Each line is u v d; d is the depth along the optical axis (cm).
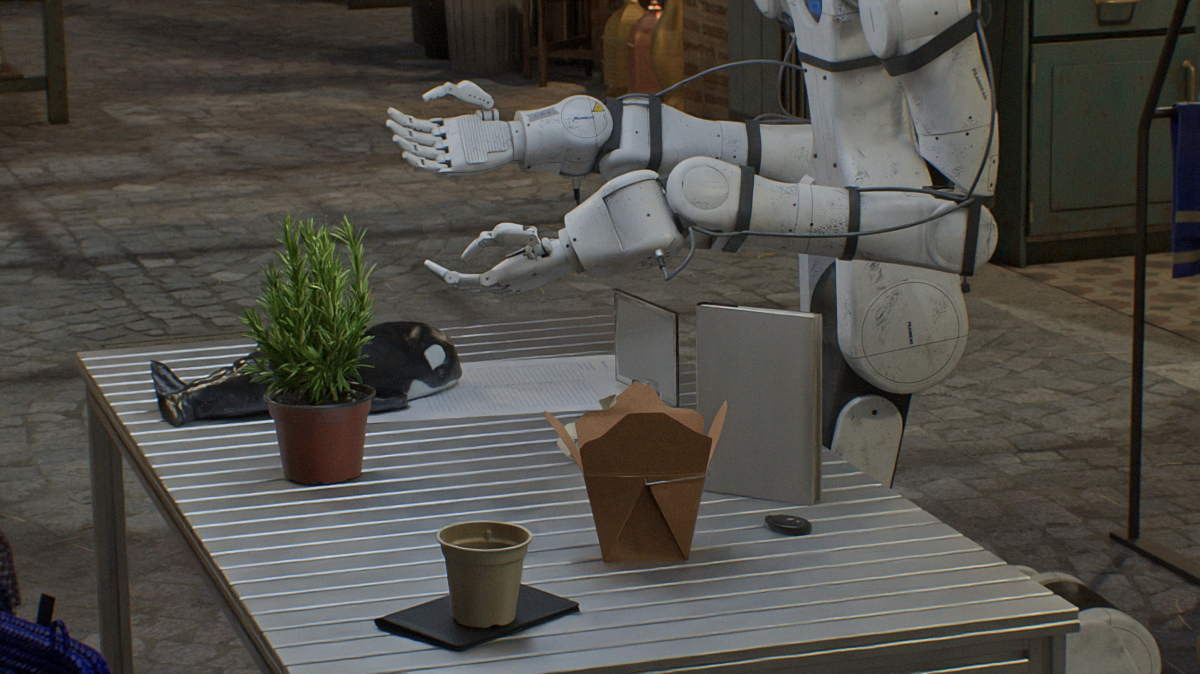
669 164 375.5
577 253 332.4
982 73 334.4
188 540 338.0
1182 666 493.6
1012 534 570.0
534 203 936.0
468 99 373.6
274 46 1344.6
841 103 353.7
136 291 810.5
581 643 284.3
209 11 1490.6
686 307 778.2
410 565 311.0
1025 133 813.7
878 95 354.6
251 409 371.6
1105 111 818.6
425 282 815.7
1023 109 812.0
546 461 350.2
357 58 1298.2
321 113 1135.5
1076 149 817.8
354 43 1350.9
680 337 743.2
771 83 855.3
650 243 330.0
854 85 353.1
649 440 305.7
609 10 1252.9
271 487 340.9
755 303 782.9
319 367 336.5
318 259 333.4
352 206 936.0
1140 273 550.2
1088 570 546.5
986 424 653.5
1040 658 293.2
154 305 792.6
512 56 1242.1
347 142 1064.7
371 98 1175.2
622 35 1154.7
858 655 285.7
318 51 1323.9
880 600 296.0
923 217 335.3
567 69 1250.1
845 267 354.4
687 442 306.1
